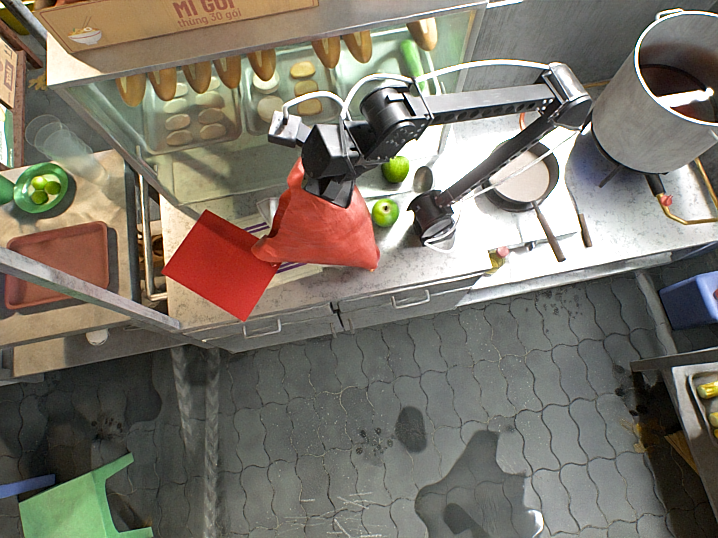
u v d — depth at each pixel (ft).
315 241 3.345
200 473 6.153
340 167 2.198
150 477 6.165
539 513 5.844
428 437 6.159
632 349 6.370
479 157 5.008
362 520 5.909
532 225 4.760
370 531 5.869
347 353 6.522
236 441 6.249
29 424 6.430
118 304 3.080
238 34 2.733
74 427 6.392
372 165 2.330
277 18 2.755
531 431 6.125
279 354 6.559
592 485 5.909
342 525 5.902
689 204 5.044
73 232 4.545
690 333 6.397
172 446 6.266
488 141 5.059
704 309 5.731
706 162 5.071
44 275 2.384
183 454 6.230
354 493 6.003
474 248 4.153
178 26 2.710
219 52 2.705
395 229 4.237
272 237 3.656
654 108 3.911
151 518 6.021
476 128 5.426
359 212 3.333
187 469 6.174
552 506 5.861
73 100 2.862
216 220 4.338
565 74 2.702
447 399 6.287
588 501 5.859
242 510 6.002
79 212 4.644
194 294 4.143
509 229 4.758
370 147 2.237
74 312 4.347
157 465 6.204
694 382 5.589
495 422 6.177
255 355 6.570
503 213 4.811
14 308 4.298
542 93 2.630
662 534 5.718
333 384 6.409
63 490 5.400
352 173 2.277
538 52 4.824
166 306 6.155
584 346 6.409
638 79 3.942
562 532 5.773
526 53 4.802
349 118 2.255
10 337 4.304
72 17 2.522
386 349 6.515
